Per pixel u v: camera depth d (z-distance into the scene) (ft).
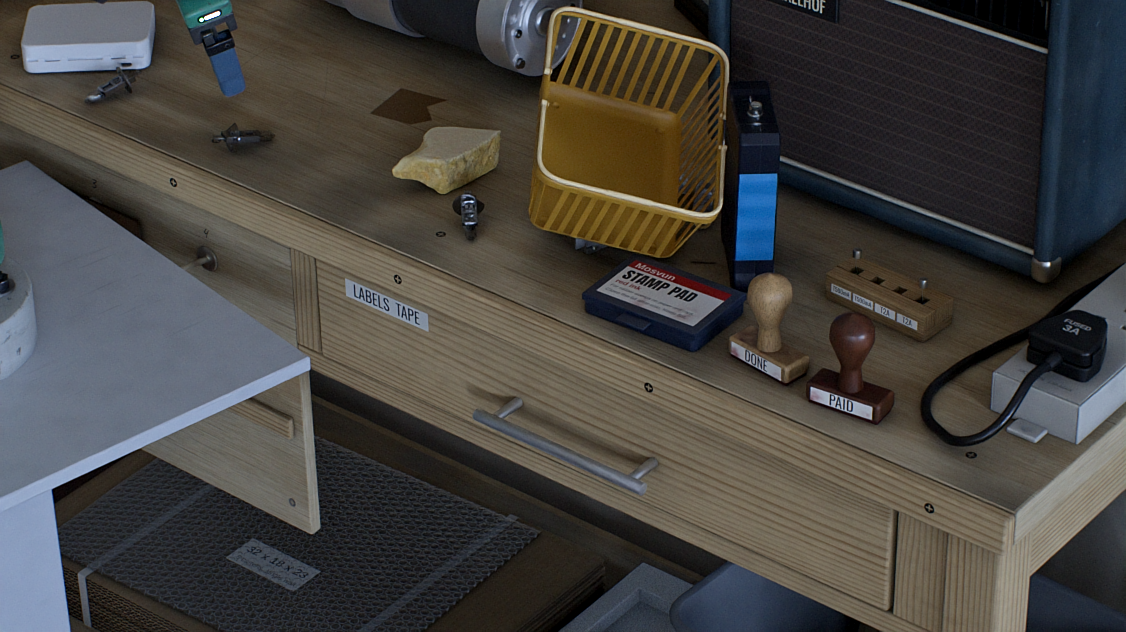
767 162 7.304
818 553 7.297
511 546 10.163
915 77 7.466
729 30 7.789
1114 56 7.319
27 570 8.048
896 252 7.649
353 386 8.187
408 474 10.517
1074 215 7.432
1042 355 7.003
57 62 8.490
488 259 7.662
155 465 10.586
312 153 8.119
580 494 10.834
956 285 7.517
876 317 7.383
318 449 10.646
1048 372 7.007
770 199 7.359
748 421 7.100
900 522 7.096
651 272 7.489
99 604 10.092
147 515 10.349
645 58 7.727
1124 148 7.531
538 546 10.161
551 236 7.747
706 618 8.429
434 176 7.900
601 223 7.605
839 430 7.019
